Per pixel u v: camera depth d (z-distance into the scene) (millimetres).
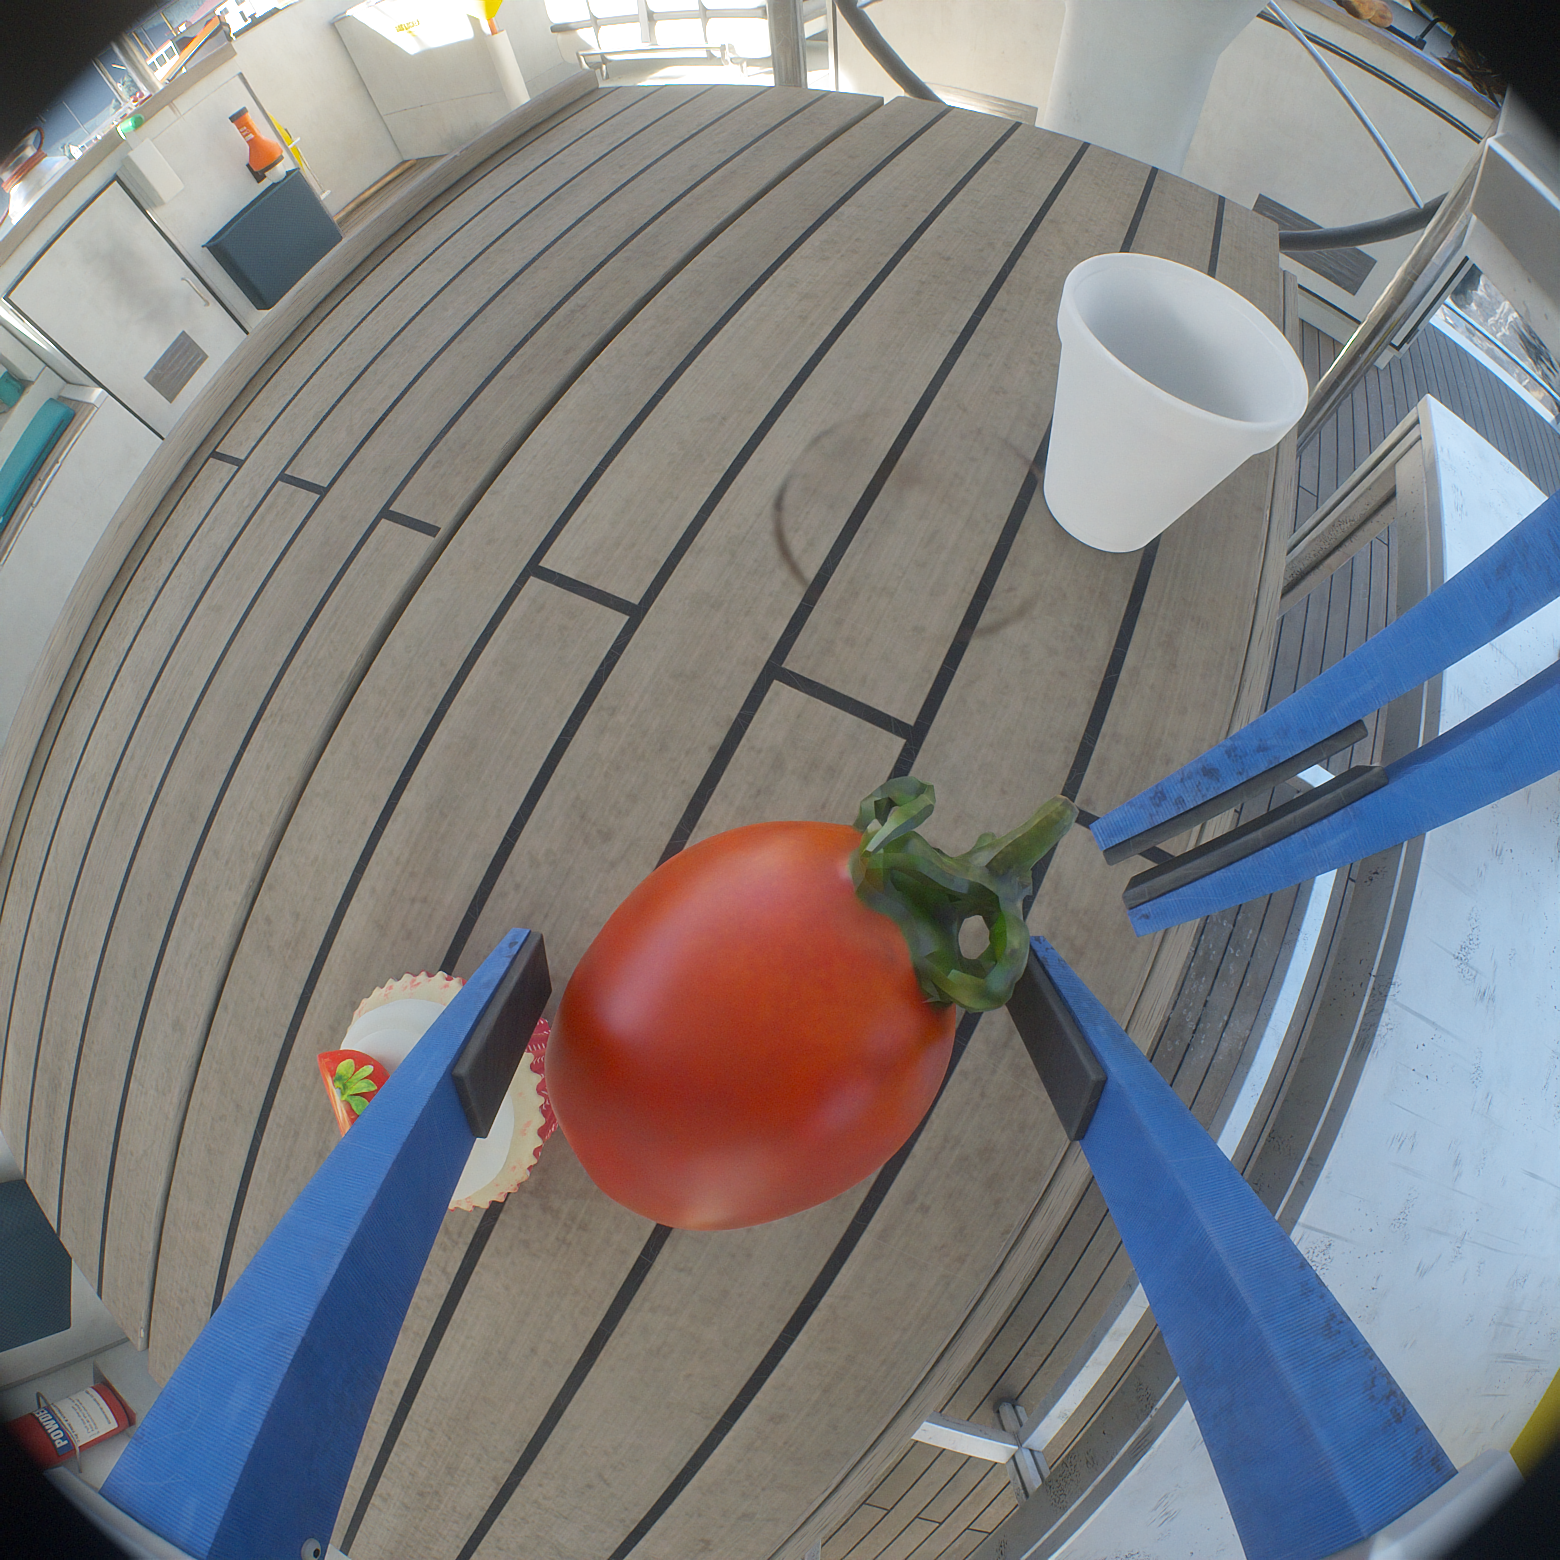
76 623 251
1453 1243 171
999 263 258
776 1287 170
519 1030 83
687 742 210
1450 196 188
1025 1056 181
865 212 273
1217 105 741
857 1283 168
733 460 234
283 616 239
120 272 772
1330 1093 218
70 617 245
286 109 1110
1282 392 139
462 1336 168
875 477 228
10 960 217
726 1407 159
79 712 247
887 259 261
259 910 208
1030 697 206
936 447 230
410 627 229
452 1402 160
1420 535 283
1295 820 55
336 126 1337
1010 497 223
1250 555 213
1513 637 238
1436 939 210
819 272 261
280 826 218
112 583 268
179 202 796
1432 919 212
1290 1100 243
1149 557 215
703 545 226
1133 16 245
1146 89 313
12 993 212
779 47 344
